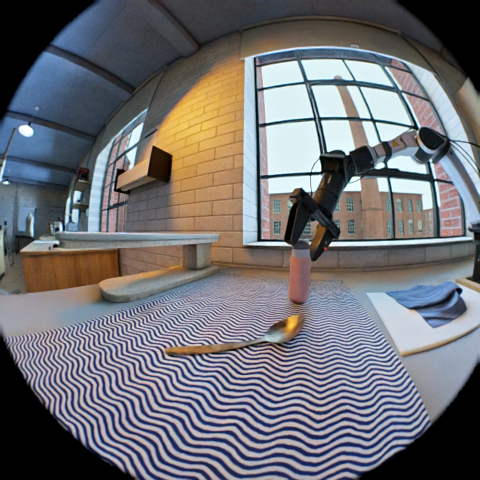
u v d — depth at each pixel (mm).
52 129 873
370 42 327
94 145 1842
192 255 496
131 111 1170
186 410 62
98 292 233
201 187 725
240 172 653
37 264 342
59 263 521
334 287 345
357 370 89
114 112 1416
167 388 80
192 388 88
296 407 68
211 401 76
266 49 607
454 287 92
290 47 541
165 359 118
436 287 144
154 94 1033
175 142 822
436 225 438
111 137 1338
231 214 661
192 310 248
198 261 495
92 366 63
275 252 589
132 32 421
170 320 204
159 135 898
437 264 313
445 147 111
